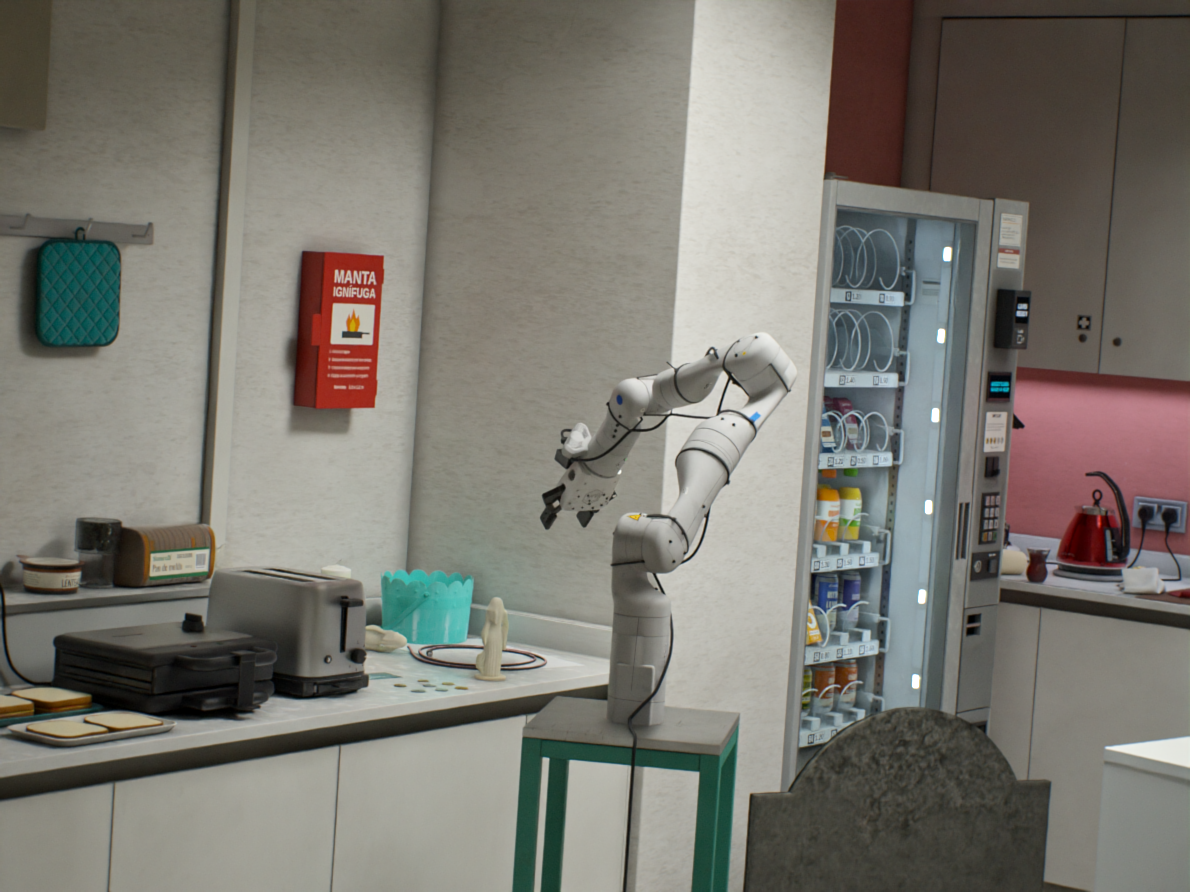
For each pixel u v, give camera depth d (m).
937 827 5.047
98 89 4.479
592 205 4.966
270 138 4.832
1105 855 4.297
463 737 4.493
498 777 4.583
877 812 4.974
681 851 5.035
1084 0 6.974
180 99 4.638
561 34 5.006
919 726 5.005
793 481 5.245
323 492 5.040
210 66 4.690
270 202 4.848
